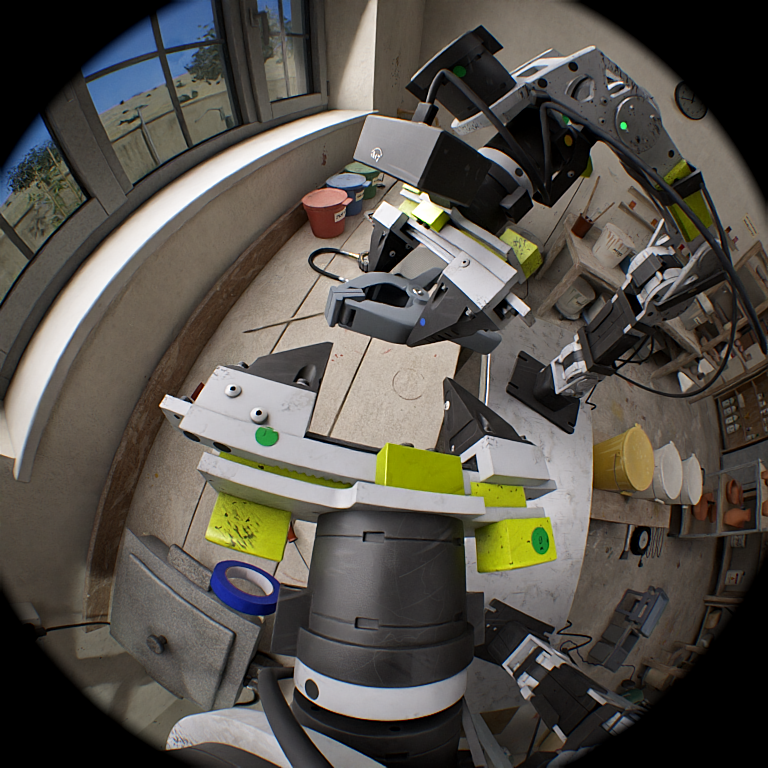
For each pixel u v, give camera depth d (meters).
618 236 0.979
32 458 0.127
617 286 1.132
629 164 0.093
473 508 0.069
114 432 0.315
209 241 0.420
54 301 0.220
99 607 0.183
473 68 0.067
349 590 0.051
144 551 0.248
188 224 0.347
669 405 1.468
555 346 0.565
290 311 0.543
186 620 0.202
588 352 0.319
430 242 0.181
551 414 0.476
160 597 0.210
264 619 0.265
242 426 0.073
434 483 0.071
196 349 0.472
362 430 0.440
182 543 0.326
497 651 0.247
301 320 0.533
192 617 0.207
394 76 0.671
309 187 0.663
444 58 0.064
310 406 0.088
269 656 0.250
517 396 0.491
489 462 0.099
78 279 0.239
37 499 0.131
